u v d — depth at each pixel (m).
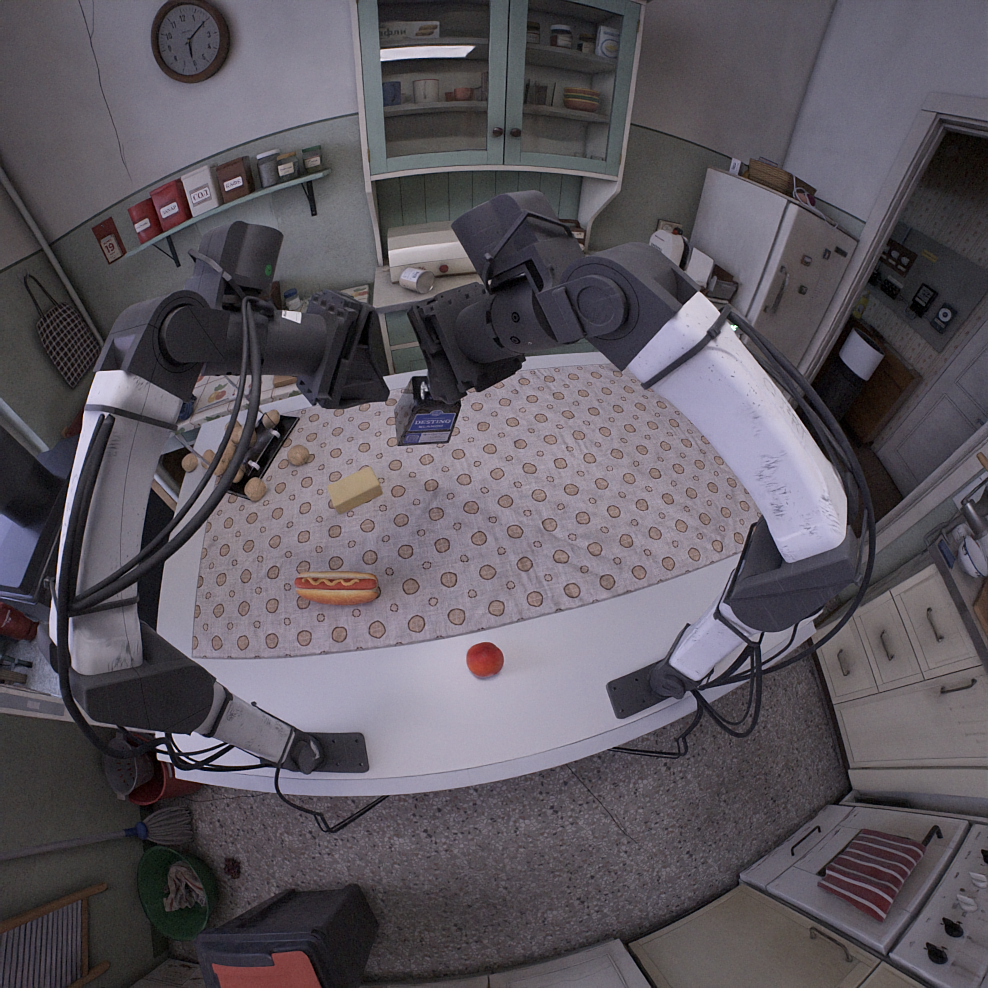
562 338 0.217
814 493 0.166
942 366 1.146
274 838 0.750
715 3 0.375
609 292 0.174
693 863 0.715
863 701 0.764
